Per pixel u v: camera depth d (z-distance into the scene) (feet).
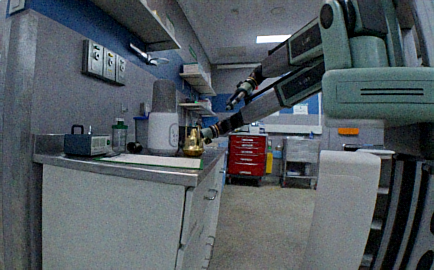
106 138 2.977
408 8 0.754
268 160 12.247
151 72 5.950
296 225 6.455
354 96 0.869
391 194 1.197
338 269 2.602
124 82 4.465
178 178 1.835
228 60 15.547
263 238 5.967
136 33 4.987
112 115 4.353
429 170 0.507
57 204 2.593
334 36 1.069
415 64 0.962
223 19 10.015
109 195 2.223
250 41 12.031
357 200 2.586
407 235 0.901
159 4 6.599
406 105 0.595
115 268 2.146
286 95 2.375
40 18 2.843
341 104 0.938
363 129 9.853
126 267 2.080
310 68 2.063
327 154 3.236
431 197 0.447
